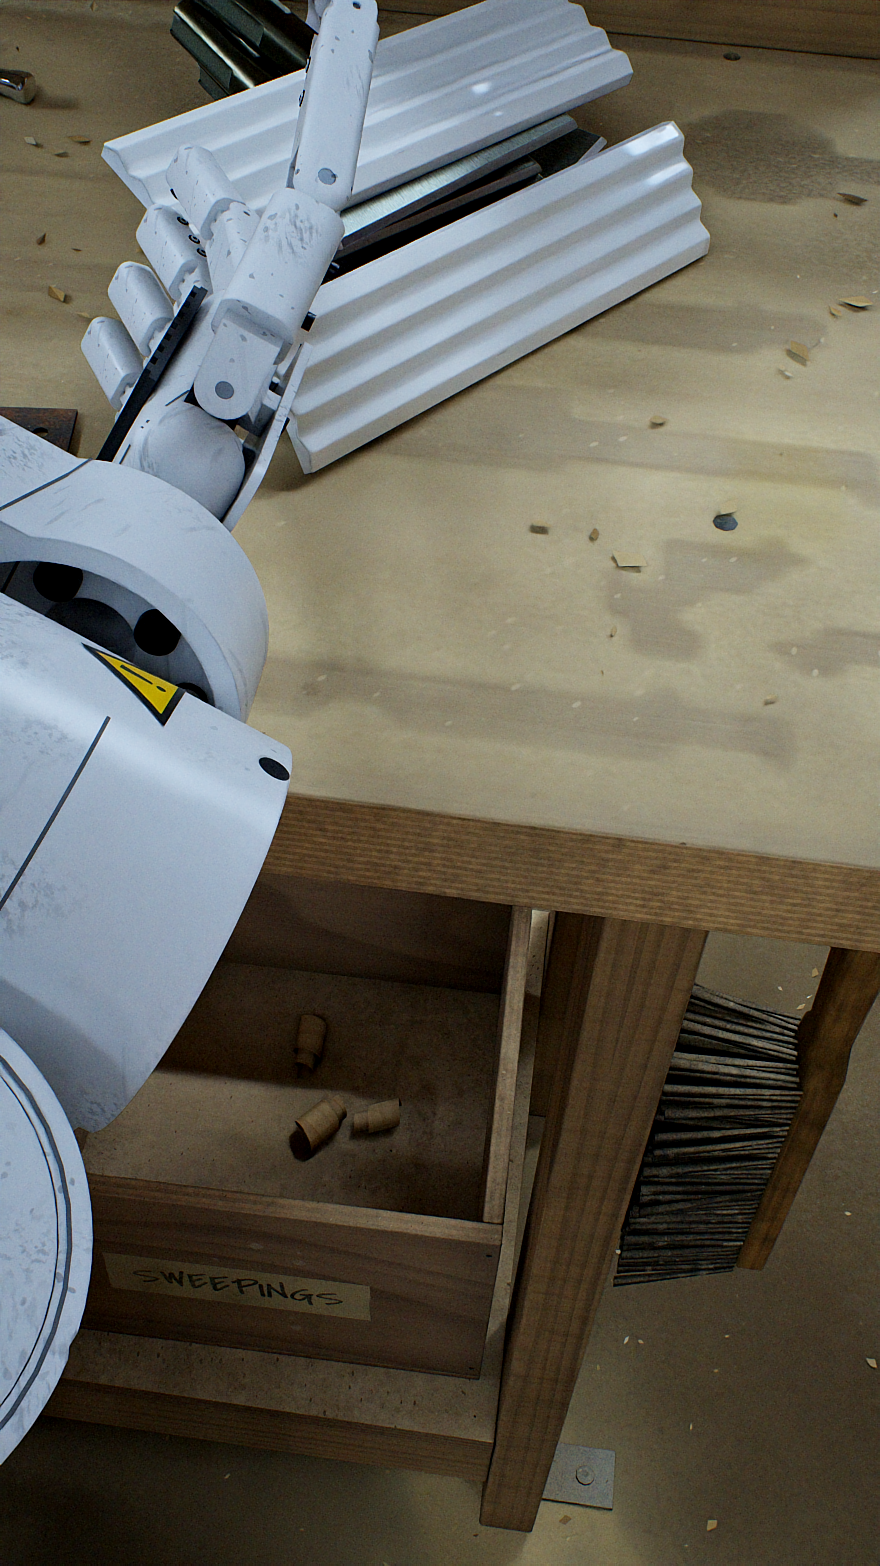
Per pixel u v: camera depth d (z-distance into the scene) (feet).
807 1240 4.094
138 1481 3.628
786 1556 3.581
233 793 0.829
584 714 1.413
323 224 1.075
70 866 0.777
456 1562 3.542
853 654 1.480
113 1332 3.292
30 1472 3.632
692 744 1.394
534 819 1.328
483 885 1.395
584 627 1.489
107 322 1.546
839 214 2.025
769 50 2.342
